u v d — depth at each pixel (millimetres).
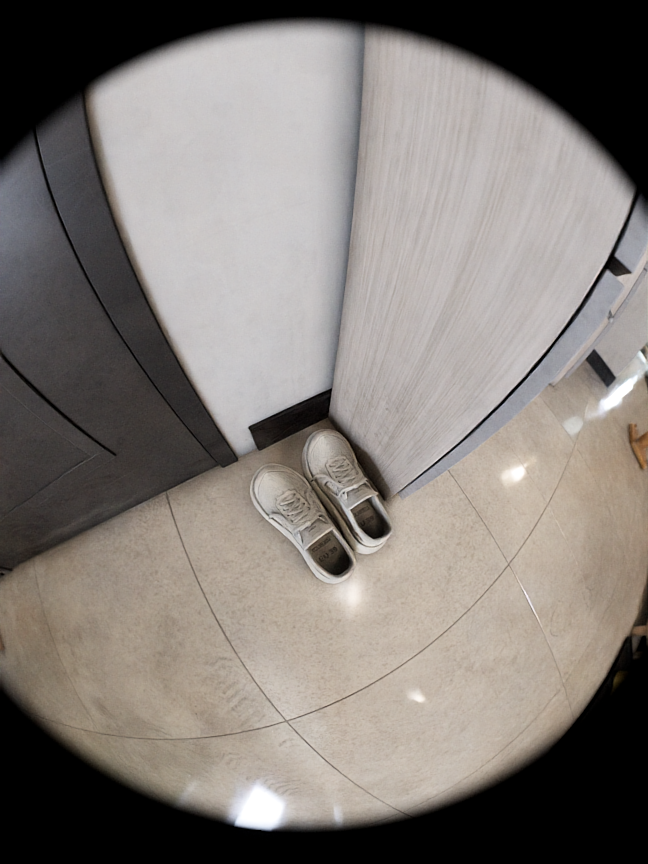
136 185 92
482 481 487
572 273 64
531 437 546
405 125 79
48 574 319
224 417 390
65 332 144
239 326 269
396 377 282
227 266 201
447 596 363
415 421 285
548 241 67
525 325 114
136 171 82
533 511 435
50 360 148
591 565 310
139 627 313
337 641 333
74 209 71
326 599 378
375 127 98
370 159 130
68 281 115
